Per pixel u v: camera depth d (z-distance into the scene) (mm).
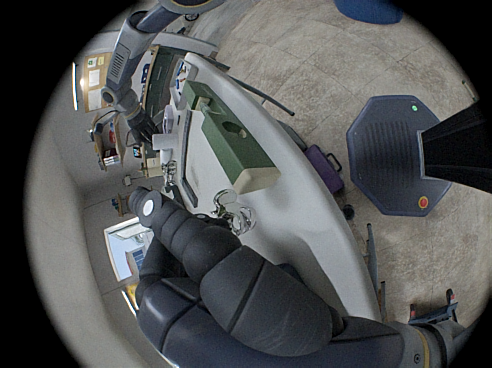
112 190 1435
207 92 120
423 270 350
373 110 277
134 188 1820
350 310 96
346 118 516
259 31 471
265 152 113
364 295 84
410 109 170
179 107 198
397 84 222
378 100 245
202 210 266
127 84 86
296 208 111
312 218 103
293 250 127
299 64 513
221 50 807
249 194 147
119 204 1398
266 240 151
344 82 422
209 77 133
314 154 637
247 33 533
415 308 345
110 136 747
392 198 333
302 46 418
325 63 418
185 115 219
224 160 93
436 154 122
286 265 128
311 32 305
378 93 332
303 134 714
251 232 166
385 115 254
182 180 290
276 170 106
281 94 693
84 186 808
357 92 407
